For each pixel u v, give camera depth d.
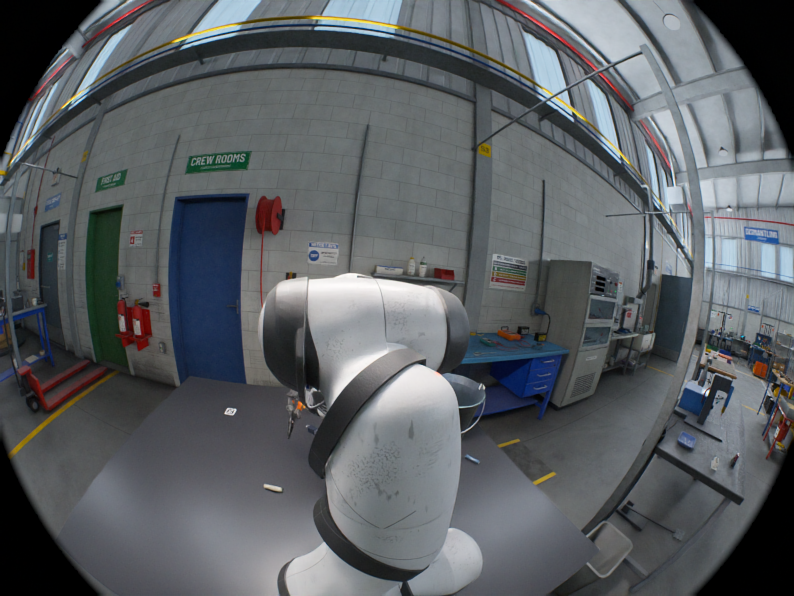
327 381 0.167
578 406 2.457
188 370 2.062
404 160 2.181
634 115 3.035
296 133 1.870
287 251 2.060
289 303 0.178
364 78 1.898
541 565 0.292
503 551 0.379
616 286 2.351
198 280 1.983
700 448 0.324
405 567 0.109
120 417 1.025
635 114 2.988
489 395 2.518
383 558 0.108
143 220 1.534
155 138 1.361
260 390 1.142
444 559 0.161
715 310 4.710
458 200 2.388
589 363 2.367
